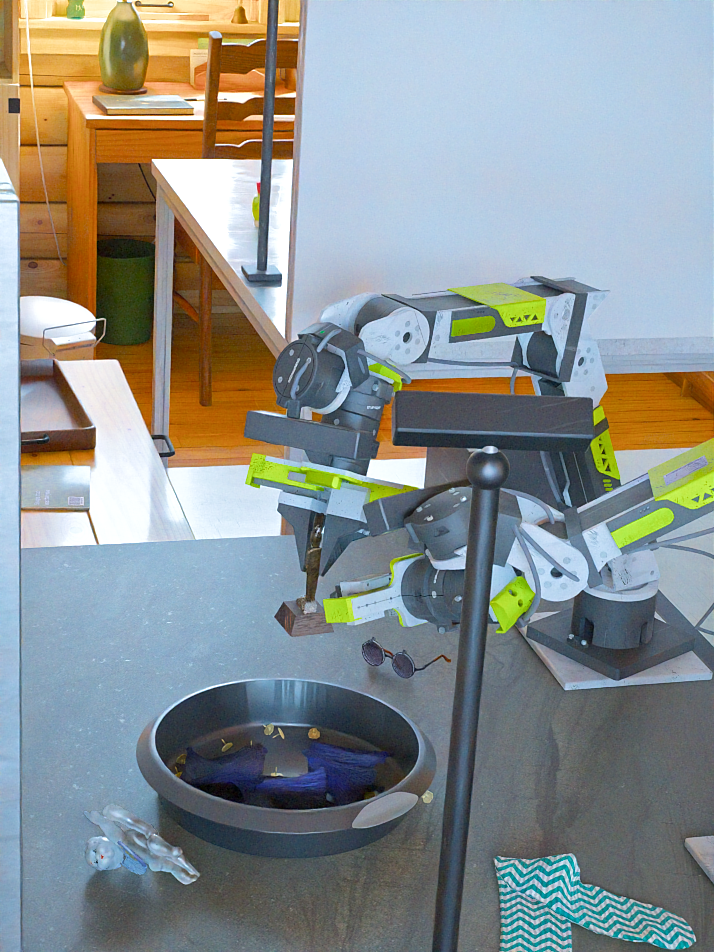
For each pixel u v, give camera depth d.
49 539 3.318
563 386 2.035
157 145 5.396
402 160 2.875
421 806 1.911
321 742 2.014
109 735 2.006
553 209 2.966
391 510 1.715
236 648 2.211
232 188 3.899
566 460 2.128
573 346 2.010
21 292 6.085
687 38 2.920
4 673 1.140
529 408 1.198
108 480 3.588
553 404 1.201
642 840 1.876
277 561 2.447
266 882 1.770
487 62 2.853
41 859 1.784
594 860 1.838
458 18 2.817
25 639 2.201
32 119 5.894
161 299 4.181
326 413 1.865
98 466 3.651
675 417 5.569
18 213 1.042
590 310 2.015
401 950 1.684
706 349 3.132
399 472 4.388
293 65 5.061
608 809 1.927
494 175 2.921
